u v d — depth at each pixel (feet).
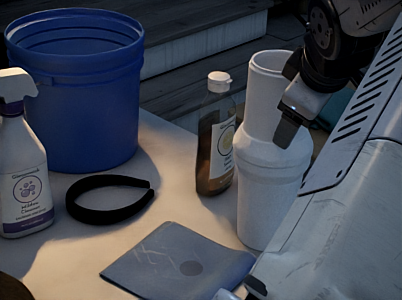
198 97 9.346
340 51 2.356
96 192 3.980
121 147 4.179
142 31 4.066
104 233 3.650
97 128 4.000
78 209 3.688
